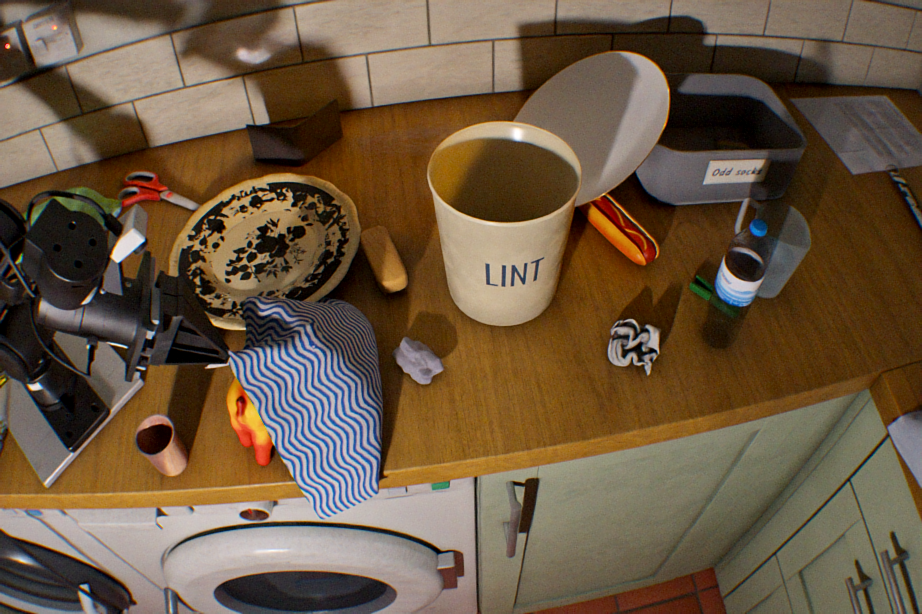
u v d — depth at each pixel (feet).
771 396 2.253
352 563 2.825
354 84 3.282
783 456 2.889
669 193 2.816
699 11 3.182
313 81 3.224
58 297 1.474
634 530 3.290
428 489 2.613
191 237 2.767
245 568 2.759
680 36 3.298
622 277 2.633
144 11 2.736
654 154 2.703
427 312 2.549
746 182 2.789
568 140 2.949
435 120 3.322
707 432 2.460
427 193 2.971
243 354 2.050
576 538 3.206
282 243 2.772
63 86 2.880
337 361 2.150
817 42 3.368
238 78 3.123
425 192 2.976
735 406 2.237
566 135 2.974
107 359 2.392
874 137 3.284
